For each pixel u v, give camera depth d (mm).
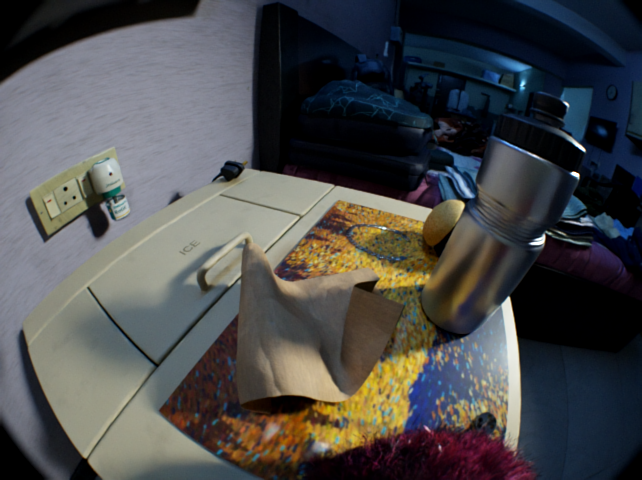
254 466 87
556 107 79
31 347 80
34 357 74
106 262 214
